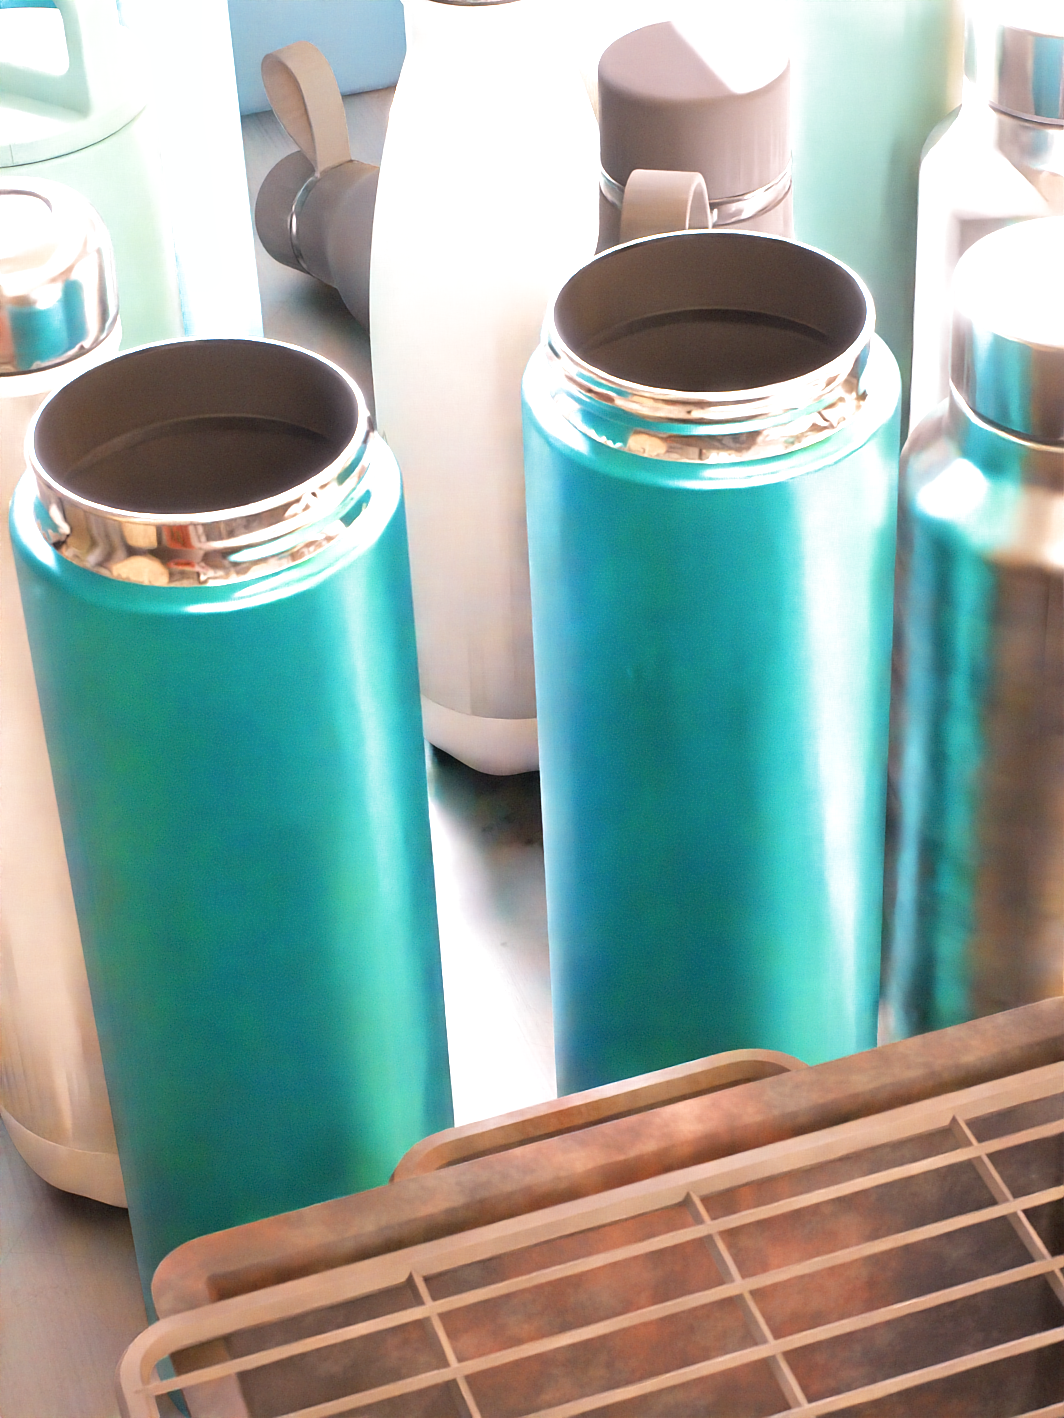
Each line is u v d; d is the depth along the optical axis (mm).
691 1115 553
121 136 715
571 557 591
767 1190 560
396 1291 543
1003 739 641
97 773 575
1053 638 621
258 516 541
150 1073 621
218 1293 530
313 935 594
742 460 569
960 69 775
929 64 768
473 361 781
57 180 708
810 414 569
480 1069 784
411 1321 547
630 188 644
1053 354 593
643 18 1662
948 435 630
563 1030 681
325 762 572
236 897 584
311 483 545
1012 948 674
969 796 655
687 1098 594
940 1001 695
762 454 569
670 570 579
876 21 758
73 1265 737
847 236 795
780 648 591
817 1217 567
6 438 623
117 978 610
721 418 562
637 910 635
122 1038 622
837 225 793
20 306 603
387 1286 521
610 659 598
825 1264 517
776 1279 515
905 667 656
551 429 581
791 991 647
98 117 707
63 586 550
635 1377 571
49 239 606
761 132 675
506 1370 560
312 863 583
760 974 641
